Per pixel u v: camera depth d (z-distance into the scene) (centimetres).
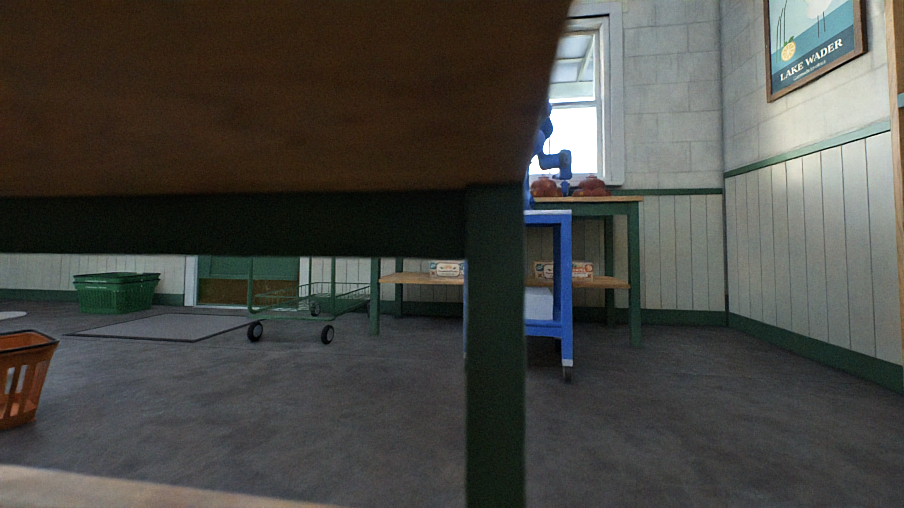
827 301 149.4
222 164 26.4
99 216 45.0
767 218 183.8
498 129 17.8
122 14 8.9
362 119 16.4
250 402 112.3
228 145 21.1
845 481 76.5
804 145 162.1
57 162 26.0
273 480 75.8
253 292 266.9
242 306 267.9
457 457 84.3
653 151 228.9
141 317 234.2
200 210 42.9
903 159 94.8
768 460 83.8
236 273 271.2
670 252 223.5
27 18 9.1
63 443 89.2
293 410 107.1
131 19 9.1
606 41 238.4
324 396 116.9
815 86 156.3
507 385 33.0
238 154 23.3
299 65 11.4
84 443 89.2
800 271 163.1
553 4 8.4
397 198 39.2
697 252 221.2
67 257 292.7
